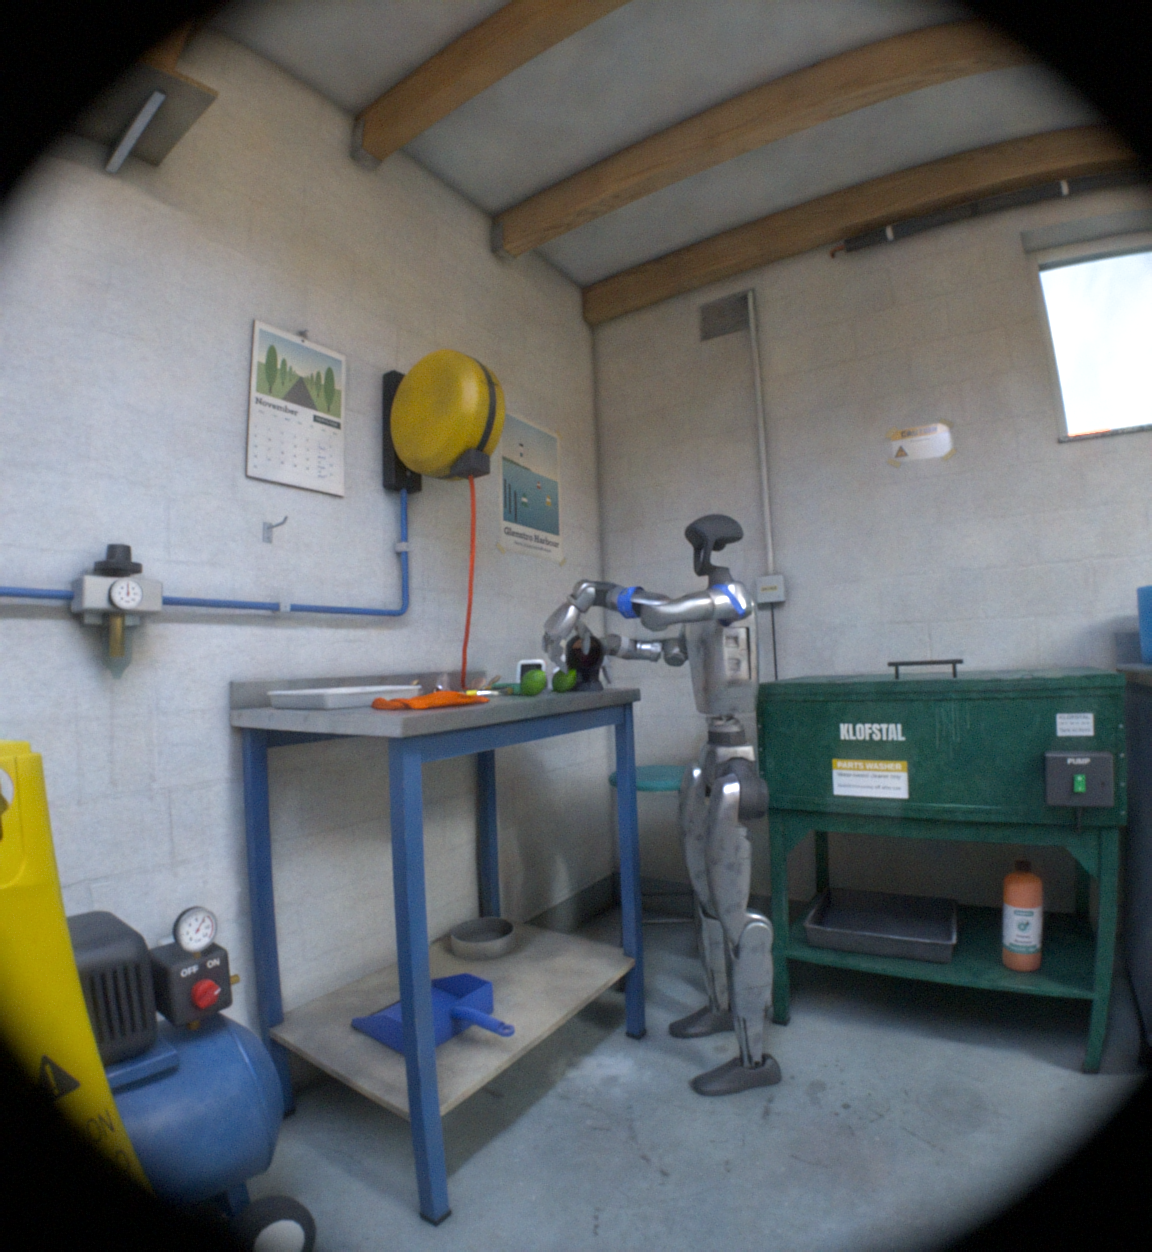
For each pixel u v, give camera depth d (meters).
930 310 1.903
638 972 1.542
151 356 1.173
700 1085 1.300
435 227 1.880
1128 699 1.506
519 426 2.171
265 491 1.380
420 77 1.462
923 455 1.912
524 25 1.267
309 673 1.444
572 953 1.582
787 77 1.529
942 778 1.363
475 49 1.353
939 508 1.884
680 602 1.317
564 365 2.438
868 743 1.457
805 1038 1.477
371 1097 1.022
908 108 1.621
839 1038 1.462
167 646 1.181
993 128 1.655
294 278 1.459
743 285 2.263
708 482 2.319
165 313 1.196
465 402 1.467
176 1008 0.838
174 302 1.212
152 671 1.153
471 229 2.023
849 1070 1.329
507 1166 1.092
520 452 2.166
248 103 1.341
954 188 1.792
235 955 1.231
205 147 1.256
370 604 1.603
